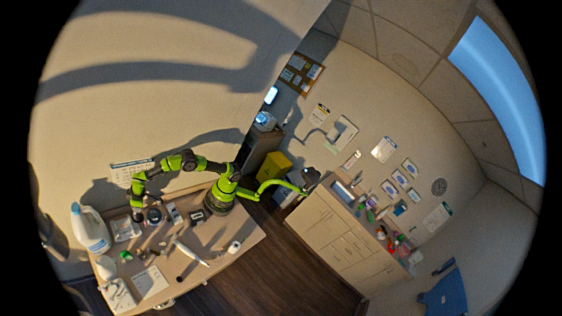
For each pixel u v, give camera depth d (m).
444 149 1.289
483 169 0.904
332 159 2.128
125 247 0.353
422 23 0.461
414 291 0.941
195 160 0.484
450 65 0.546
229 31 0.365
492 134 0.484
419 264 1.245
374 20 0.824
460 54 0.380
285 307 1.160
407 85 1.438
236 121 0.709
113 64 0.173
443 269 0.785
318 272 1.716
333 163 2.128
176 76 0.355
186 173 0.683
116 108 0.251
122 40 0.153
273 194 2.292
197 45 0.332
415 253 1.359
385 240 1.478
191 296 0.833
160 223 0.552
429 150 1.411
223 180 0.725
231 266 1.284
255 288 1.214
